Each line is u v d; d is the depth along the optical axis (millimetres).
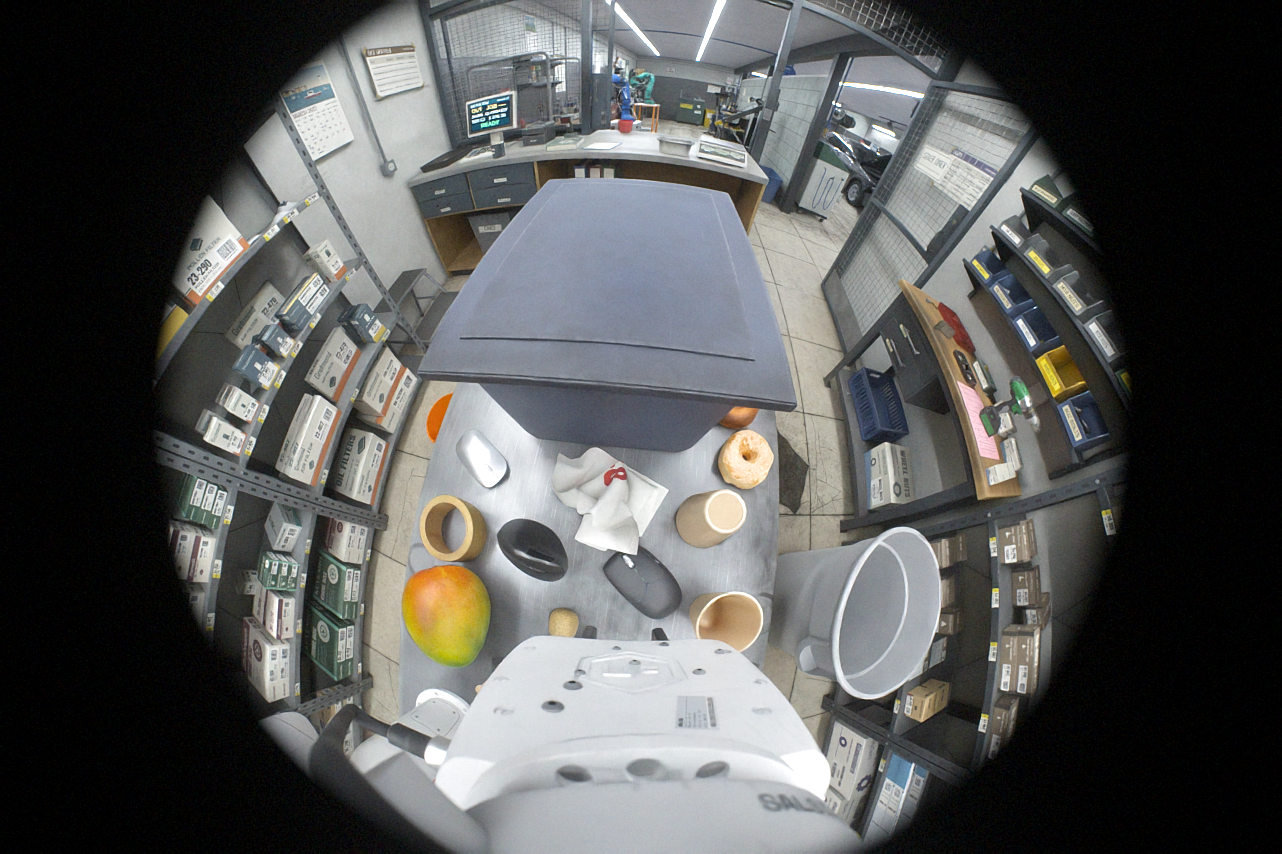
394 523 1111
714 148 1065
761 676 67
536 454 446
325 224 647
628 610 357
